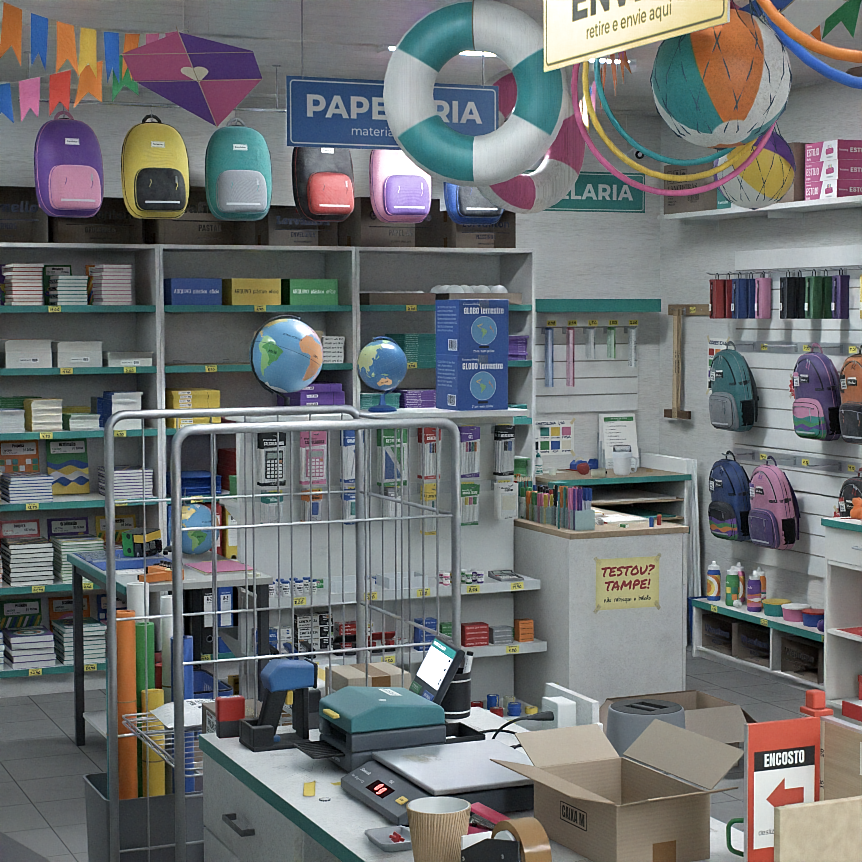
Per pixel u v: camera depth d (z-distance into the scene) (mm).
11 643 8498
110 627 4601
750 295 9065
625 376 10123
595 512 7942
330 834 3118
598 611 7401
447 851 2858
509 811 3222
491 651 7391
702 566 9862
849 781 2750
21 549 8486
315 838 3186
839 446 8654
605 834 2920
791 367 8998
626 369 10113
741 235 9415
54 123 7689
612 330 9957
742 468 9215
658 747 3153
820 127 8757
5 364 8423
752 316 9077
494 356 7563
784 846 2315
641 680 7501
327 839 3128
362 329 9485
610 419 10025
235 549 8889
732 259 9500
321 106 6233
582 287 9996
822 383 8439
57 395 8875
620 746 6322
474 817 3094
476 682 7724
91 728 7857
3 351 8461
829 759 2795
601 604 7404
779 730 2777
